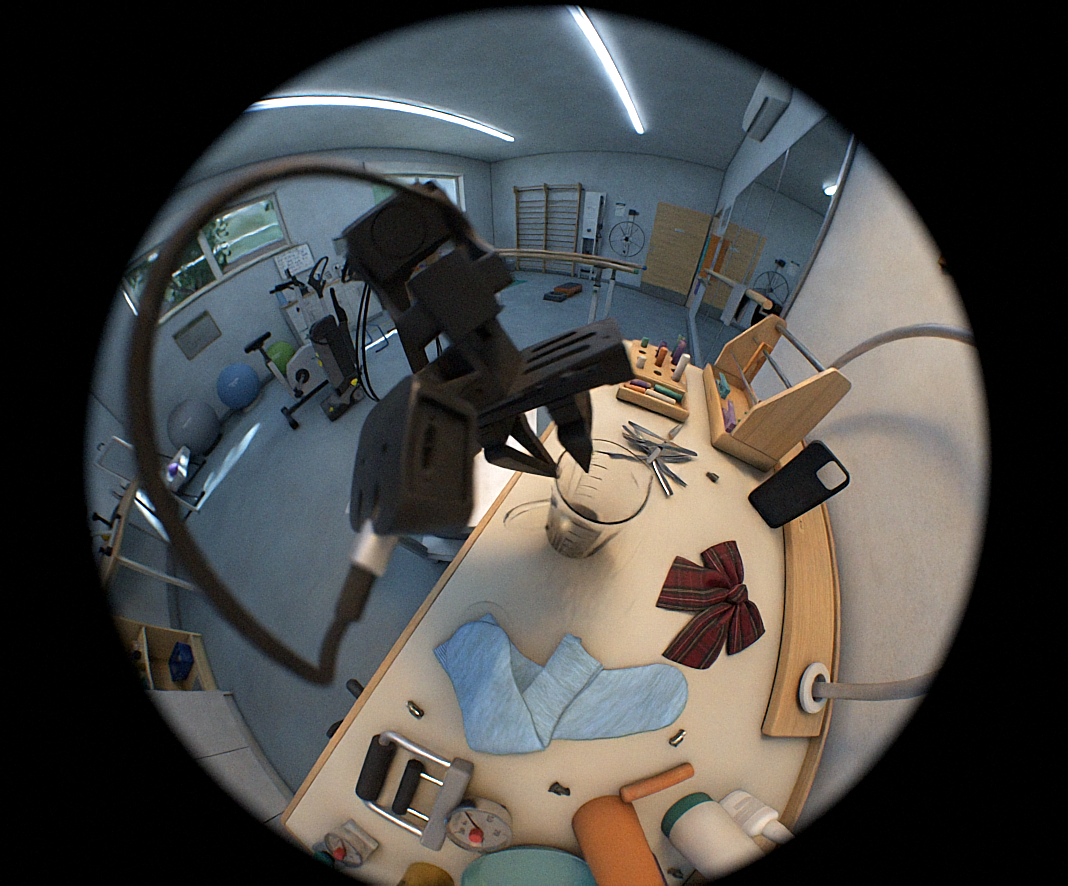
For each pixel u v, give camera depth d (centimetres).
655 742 12.3
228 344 129.0
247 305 130.8
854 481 21.2
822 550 21.0
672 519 28.8
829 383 16.8
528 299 318.7
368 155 125.1
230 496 97.7
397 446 5.0
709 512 29.3
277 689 39.7
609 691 16.1
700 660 17.3
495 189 349.6
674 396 42.0
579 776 10.6
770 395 61.2
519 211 384.9
